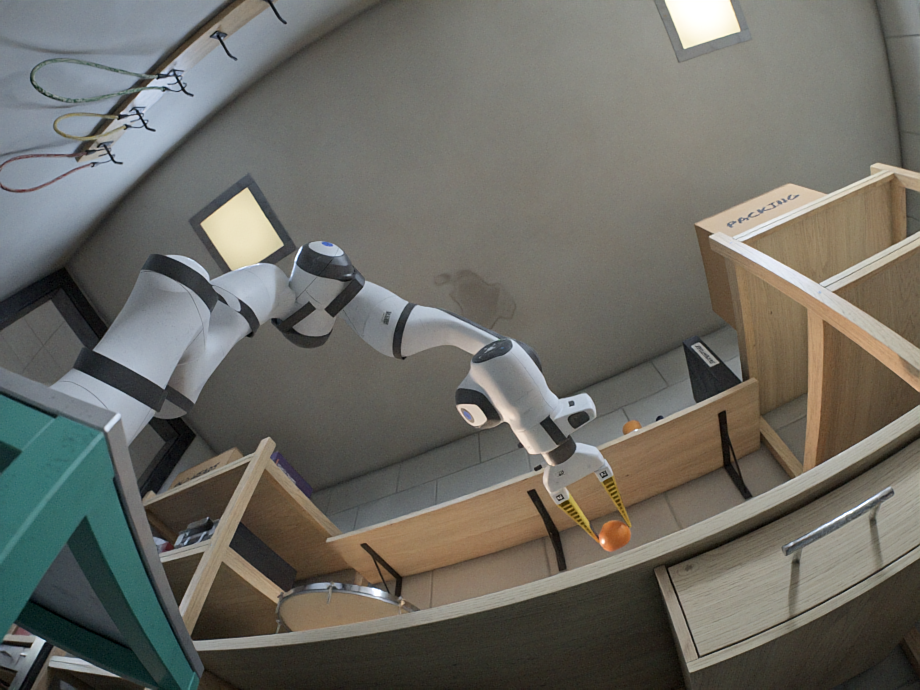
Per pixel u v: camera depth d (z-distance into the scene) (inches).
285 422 74.77
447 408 72.57
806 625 12.26
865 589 11.53
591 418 24.72
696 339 49.37
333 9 37.88
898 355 17.58
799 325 40.69
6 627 4.00
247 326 25.84
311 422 74.61
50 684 32.11
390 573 55.10
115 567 7.68
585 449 26.39
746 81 44.68
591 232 57.13
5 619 4.01
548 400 25.25
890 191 31.91
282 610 33.77
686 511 43.49
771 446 41.94
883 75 40.02
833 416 31.18
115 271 59.73
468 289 61.84
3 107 16.74
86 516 6.50
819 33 39.09
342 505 76.04
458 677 24.92
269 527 57.14
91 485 6.54
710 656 13.52
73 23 15.55
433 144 51.64
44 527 5.15
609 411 62.93
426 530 50.21
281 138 50.83
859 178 49.28
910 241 22.57
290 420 74.50
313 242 30.30
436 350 66.97
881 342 18.92
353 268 32.32
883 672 19.69
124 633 9.45
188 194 54.10
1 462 5.85
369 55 45.75
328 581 61.42
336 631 22.60
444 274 60.73
